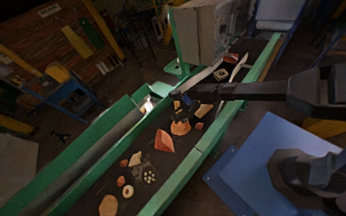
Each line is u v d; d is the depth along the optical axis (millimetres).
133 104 827
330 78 138
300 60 1640
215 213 897
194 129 540
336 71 127
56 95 1637
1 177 1320
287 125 436
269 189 336
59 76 1629
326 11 1683
